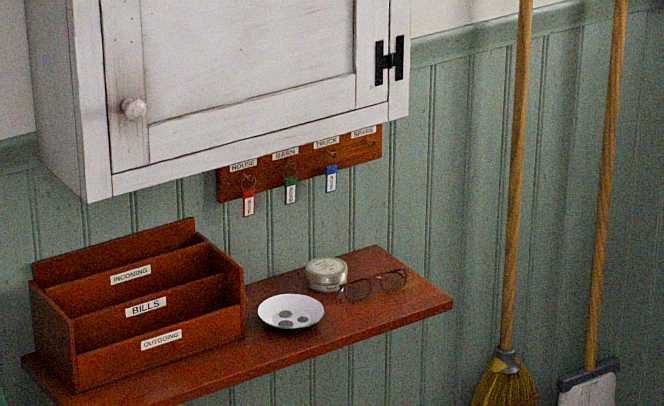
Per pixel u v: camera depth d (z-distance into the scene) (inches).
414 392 123.49
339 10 97.11
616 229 128.76
